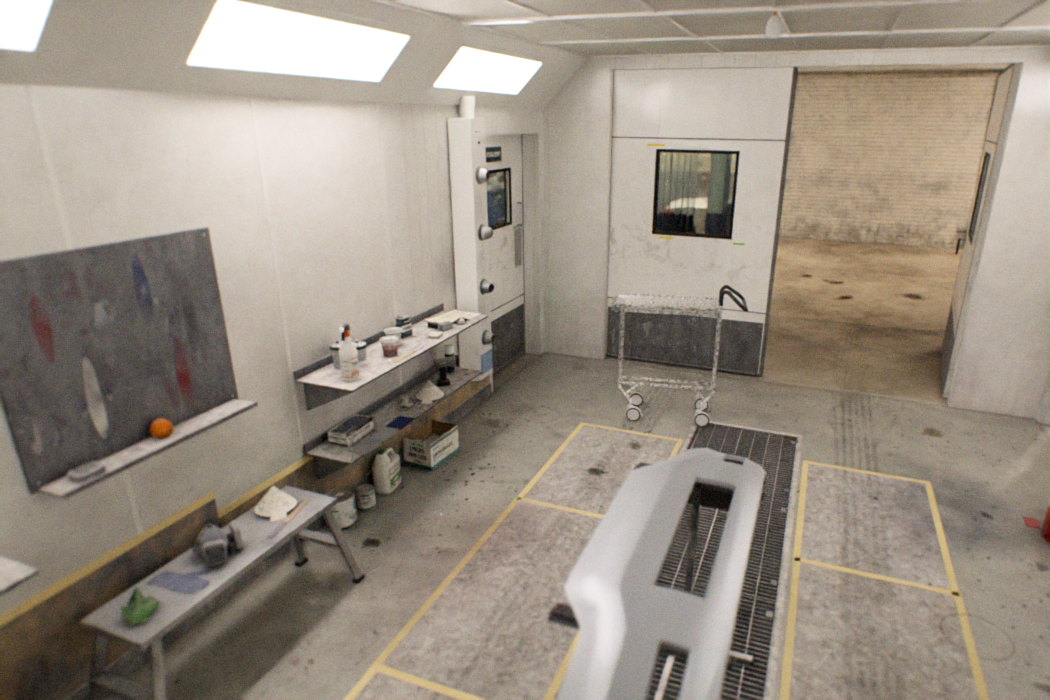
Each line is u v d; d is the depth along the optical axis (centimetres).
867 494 414.8
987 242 498.9
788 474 439.1
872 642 296.5
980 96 1154.5
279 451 340.1
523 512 392.5
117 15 216.5
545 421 511.5
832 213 1294.5
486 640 295.7
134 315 256.6
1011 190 483.3
